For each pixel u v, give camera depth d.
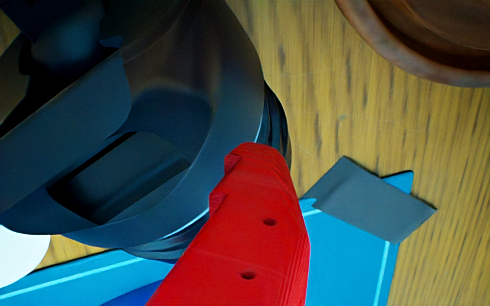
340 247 0.232
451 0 0.132
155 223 0.118
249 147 0.097
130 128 0.093
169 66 0.086
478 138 0.210
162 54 0.084
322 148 0.196
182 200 0.115
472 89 0.192
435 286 0.274
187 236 0.134
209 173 0.114
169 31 0.086
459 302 0.290
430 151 0.209
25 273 0.191
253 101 0.118
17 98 0.113
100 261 0.205
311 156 0.197
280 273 0.074
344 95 0.182
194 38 0.096
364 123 0.192
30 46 0.137
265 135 0.131
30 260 0.187
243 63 0.113
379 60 0.176
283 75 0.172
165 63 0.085
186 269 0.074
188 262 0.075
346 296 0.256
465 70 0.153
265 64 0.168
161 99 0.089
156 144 0.109
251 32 0.159
